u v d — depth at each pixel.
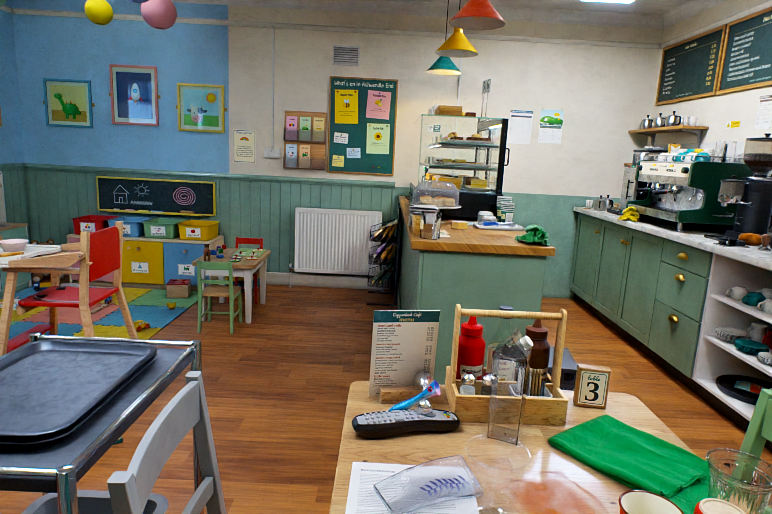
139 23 4.647
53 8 4.621
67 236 4.603
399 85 4.754
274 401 2.741
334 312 4.310
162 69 4.722
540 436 1.072
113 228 2.530
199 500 1.027
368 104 4.774
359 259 4.954
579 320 4.438
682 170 3.304
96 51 4.691
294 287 5.028
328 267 4.968
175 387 2.841
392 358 1.173
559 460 0.989
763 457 2.443
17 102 4.749
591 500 0.876
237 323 3.921
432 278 2.406
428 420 1.049
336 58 4.698
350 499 0.847
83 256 2.256
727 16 3.783
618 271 4.058
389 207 4.965
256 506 1.932
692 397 3.049
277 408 2.669
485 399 1.104
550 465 0.971
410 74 4.736
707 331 2.985
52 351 1.191
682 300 3.166
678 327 3.194
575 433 1.067
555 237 5.024
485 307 2.433
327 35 4.671
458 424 1.073
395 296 4.562
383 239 4.615
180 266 4.659
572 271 5.015
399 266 5.074
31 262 2.243
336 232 4.904
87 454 0.815
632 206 3.913
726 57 3.752
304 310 4.323
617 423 1.116
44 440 0.836
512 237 2.612
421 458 0.972
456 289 2.416
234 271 3.850
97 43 4.678
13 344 2.421
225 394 2.790
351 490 0.870
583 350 3.727
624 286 3.929
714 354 3.012
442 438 1.045
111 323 3.752
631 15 4.589
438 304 2.429
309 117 4.794
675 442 1.076
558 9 4.552
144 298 4.392
